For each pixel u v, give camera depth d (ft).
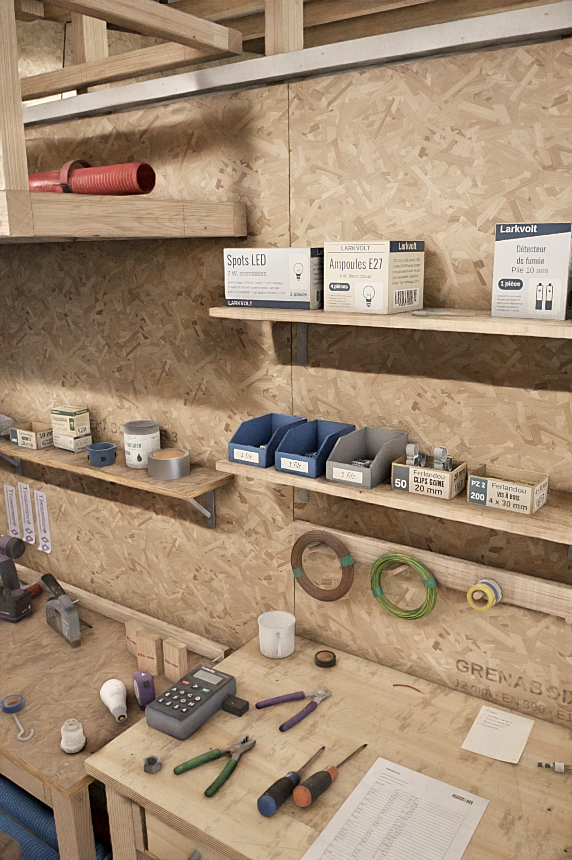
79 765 4.753
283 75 4.598
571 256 3.576
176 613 6.505
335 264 4.174
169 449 5.827
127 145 5.609
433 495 4.149
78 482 6.917
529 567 4.457
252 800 3.961
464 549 4.691
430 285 4.428
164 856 4.153
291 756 4.308
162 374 5.937
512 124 3.940
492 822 3.771
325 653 5.342
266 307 4.536
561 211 3.895
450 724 4.573
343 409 4.994
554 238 3.572
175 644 5.622
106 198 4.051
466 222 4.212
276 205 4.942
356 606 5.305
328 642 5.538
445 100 4.121
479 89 3.998
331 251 4.172
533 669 4.590
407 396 4.687
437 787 4.030
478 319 3.725
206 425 5.776
